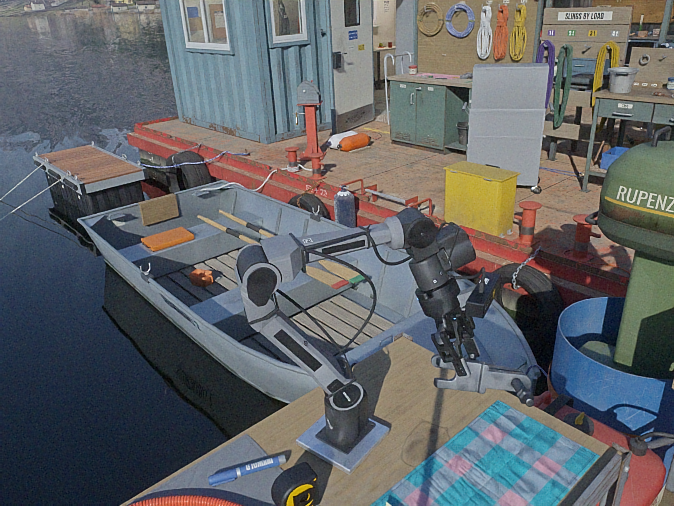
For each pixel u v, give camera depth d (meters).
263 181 5.939
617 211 1.525
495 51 5.691
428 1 6.207
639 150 1.501
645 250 1.503
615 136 5.559
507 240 3.905
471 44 5.967
